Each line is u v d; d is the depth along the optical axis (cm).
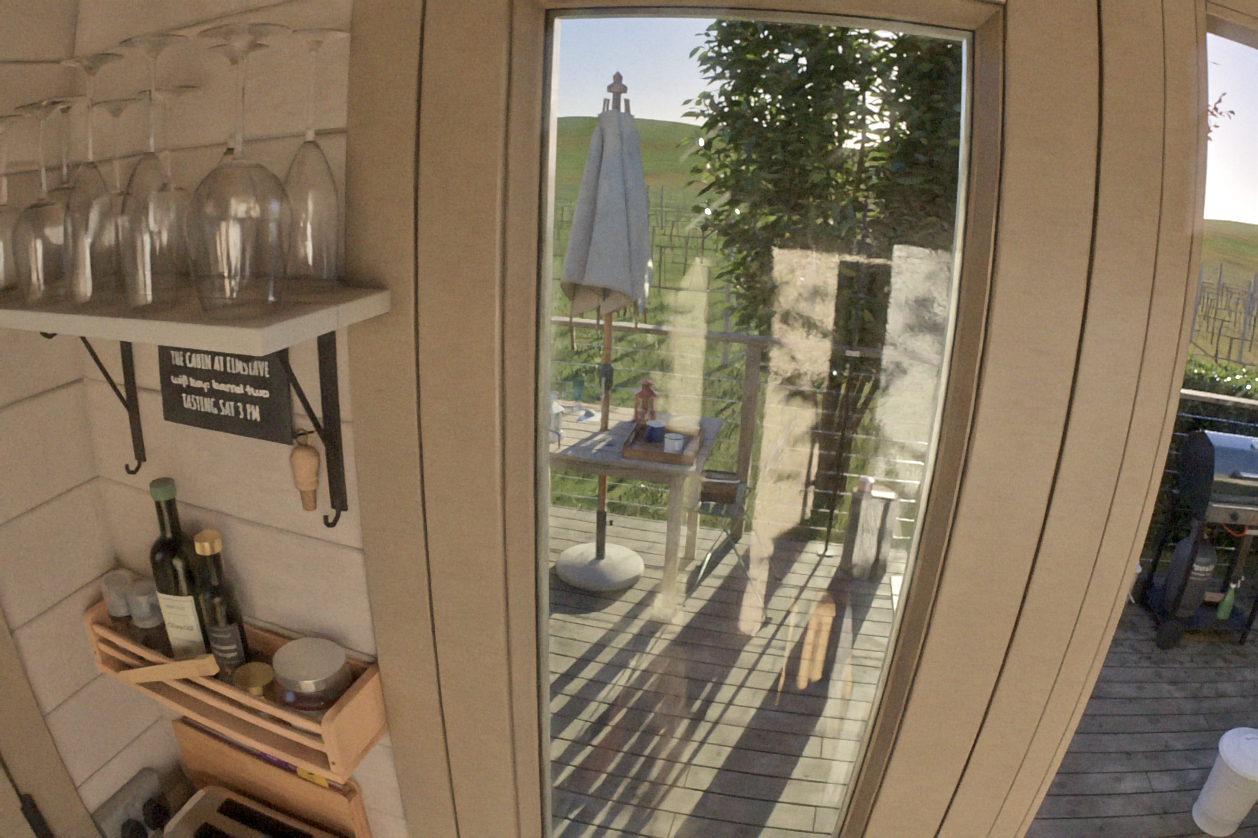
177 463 83.5
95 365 84.1
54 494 81.7
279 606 84.9
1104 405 53.5
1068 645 59.4
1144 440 53.1
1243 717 229.8
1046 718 61.6
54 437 81.3
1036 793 64.1
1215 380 366.0
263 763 90.1
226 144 70.4
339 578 80.6
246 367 75.1
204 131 70.4
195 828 80.7
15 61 64.5
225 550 85.1
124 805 87.3
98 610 83.1
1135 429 53.1
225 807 86.9
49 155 73.7
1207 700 247.3
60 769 77.0
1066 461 55.6
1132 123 47.0
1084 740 240.1
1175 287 49.3
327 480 77.1
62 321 56.8
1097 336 52.3
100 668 83.2
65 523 83.7
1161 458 53.0
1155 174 47.5
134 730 95.2
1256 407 315.2
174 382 78.8
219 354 75.9
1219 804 173.3
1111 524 55.6
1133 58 45.4
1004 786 64.7
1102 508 55.5
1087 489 55.6
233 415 77.2
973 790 65.7
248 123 68.7
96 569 89.5
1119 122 47.3
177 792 103.5
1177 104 45.2
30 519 77.4
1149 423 52.6
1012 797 64.8
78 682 84.5
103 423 86.4
